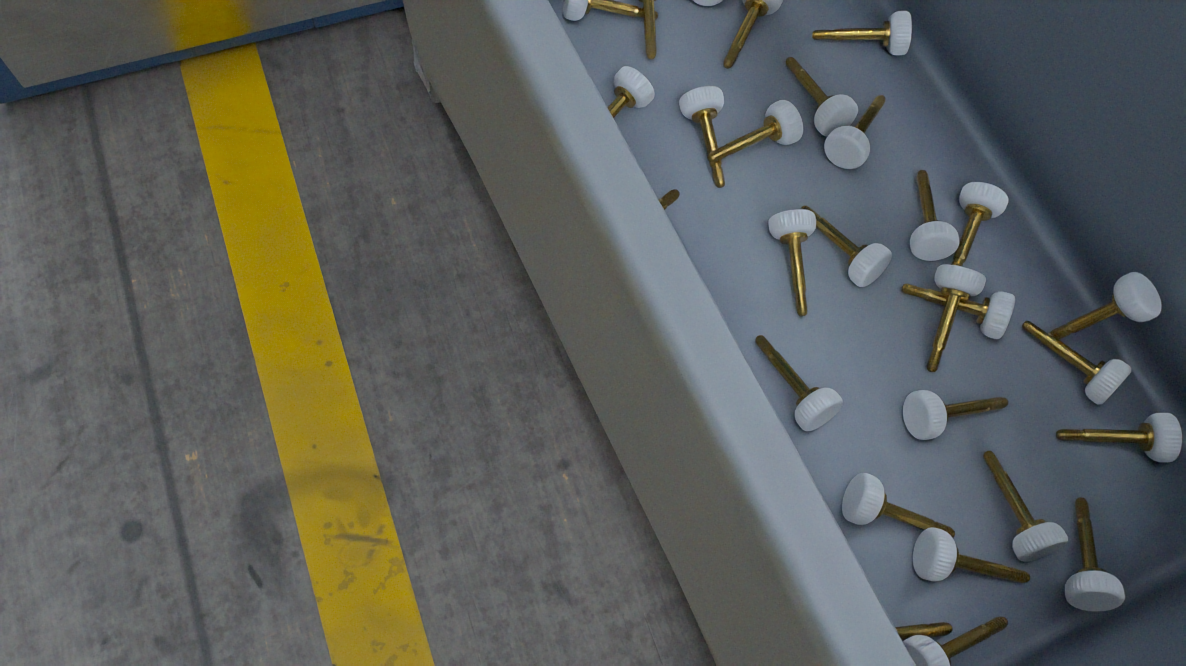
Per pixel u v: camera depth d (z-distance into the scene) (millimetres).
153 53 623
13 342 574
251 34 639
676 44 559
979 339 504
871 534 465
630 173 263
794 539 231
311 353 581
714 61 557
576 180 270
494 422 573
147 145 625
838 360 495
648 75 551
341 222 614
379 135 637
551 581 542
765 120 529
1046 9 475
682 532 397
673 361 251
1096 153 479
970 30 527
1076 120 483
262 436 562
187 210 610
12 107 629
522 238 474
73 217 604
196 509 545
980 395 493
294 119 638
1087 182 491
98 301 586
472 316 596
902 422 486
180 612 526
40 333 577
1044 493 477
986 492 475
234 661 518
